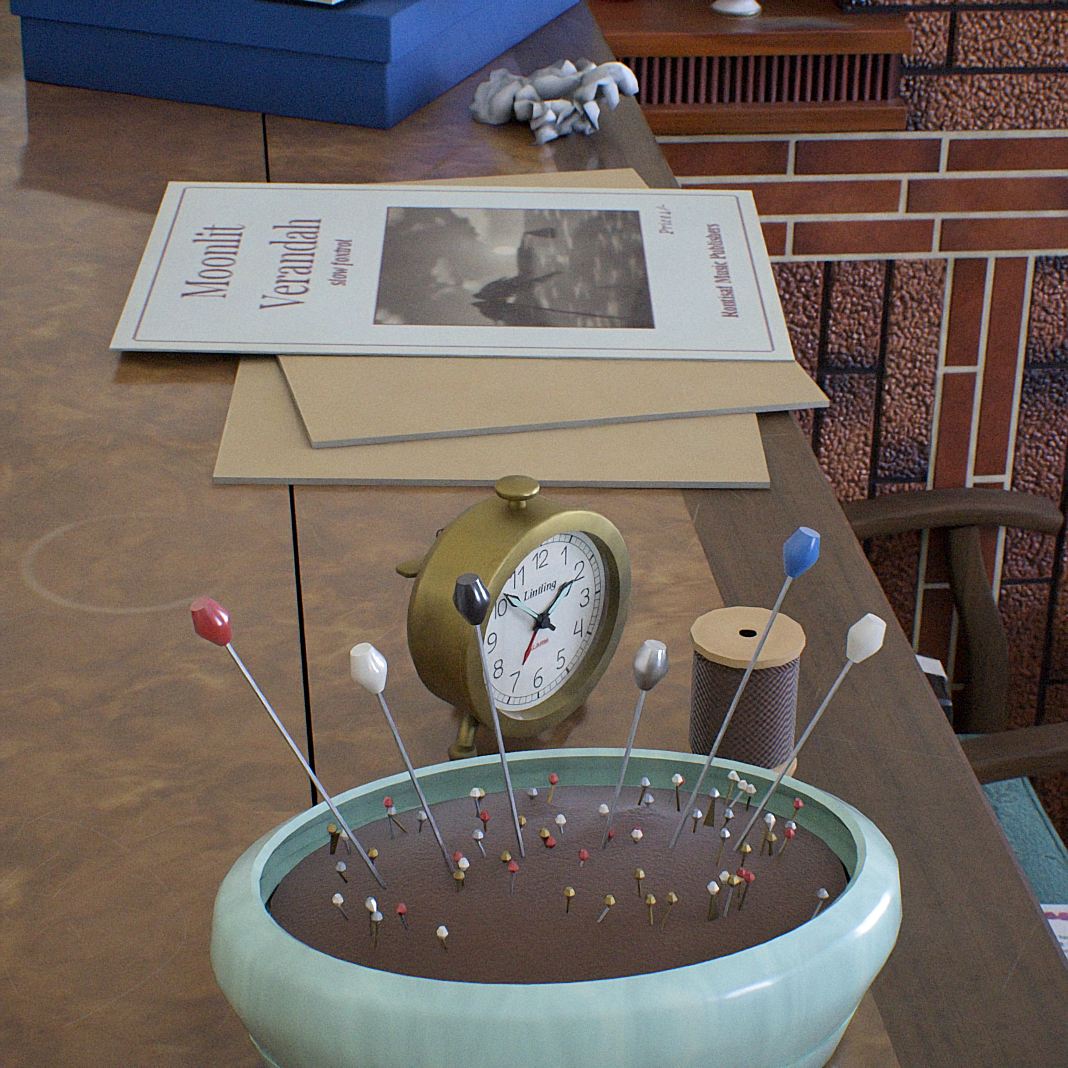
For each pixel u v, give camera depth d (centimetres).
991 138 264.1
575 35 169.6
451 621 85.4
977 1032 75.9
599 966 69.2
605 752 77.9
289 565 101.7
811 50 251.5
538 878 71.5
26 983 77.2
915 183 265.1
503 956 69.3
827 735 90.9
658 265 129.9
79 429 112.8
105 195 140.1
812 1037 71.3
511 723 87.7
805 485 109.0
